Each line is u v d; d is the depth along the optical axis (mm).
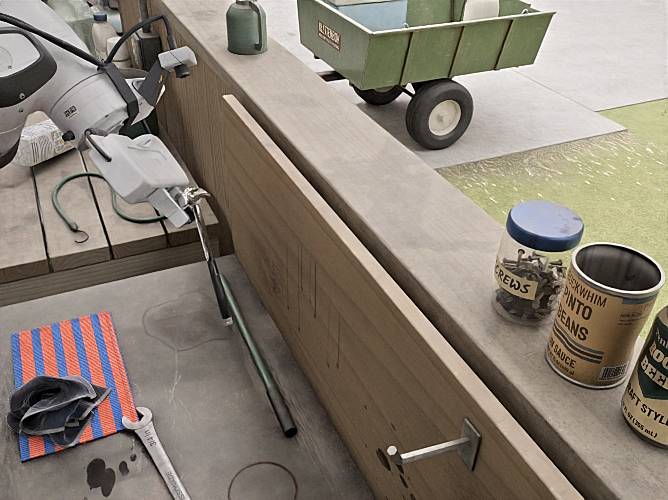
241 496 904
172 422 1007
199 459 952
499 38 3474
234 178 1234
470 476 636
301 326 1047
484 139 3911
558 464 565
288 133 1032
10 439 976
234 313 1200
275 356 1130
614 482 515
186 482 920
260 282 1229
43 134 1622
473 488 635
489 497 611
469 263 752
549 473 532
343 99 1155
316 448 973
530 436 601
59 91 737
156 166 773
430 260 755
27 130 1617
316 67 4886
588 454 536
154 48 1825
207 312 1222
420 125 3599
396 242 785
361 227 836
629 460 532
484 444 597
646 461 532
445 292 707
